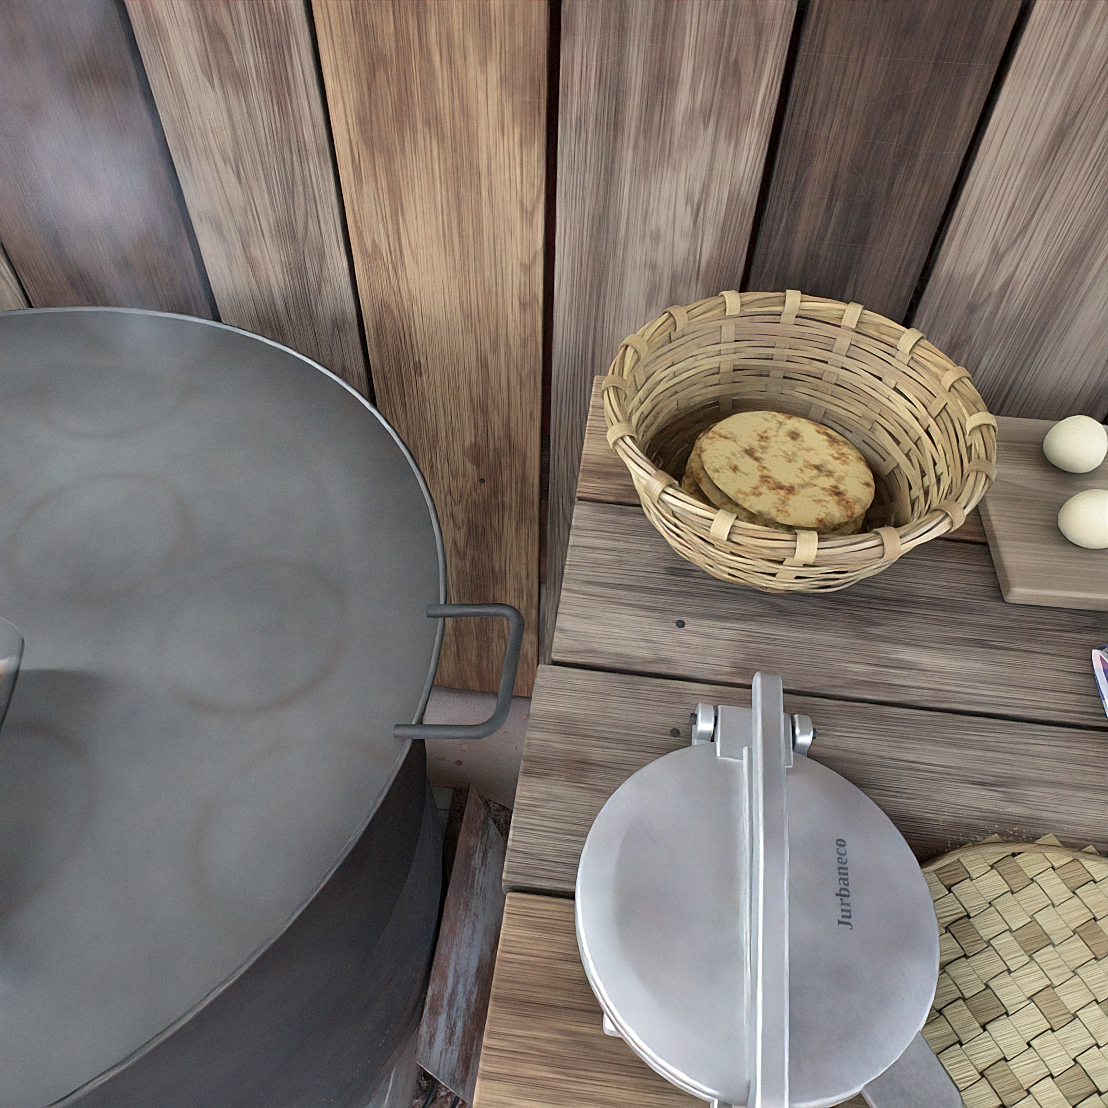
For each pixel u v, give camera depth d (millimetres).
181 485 691
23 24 731
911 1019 449
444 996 995
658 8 664
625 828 507
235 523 667
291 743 555
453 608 601
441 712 1437
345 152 781
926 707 615
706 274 823
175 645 599
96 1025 450
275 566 643
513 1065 469
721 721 550
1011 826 558
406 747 544
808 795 521
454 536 1148
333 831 514
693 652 634
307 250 858
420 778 816
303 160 790
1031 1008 487
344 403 744
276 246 859
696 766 532
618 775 573
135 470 699
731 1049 437
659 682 618
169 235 863
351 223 831
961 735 597
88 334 797
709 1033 441
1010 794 571
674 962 462
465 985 1060
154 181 822
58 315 809
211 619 613
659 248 809
